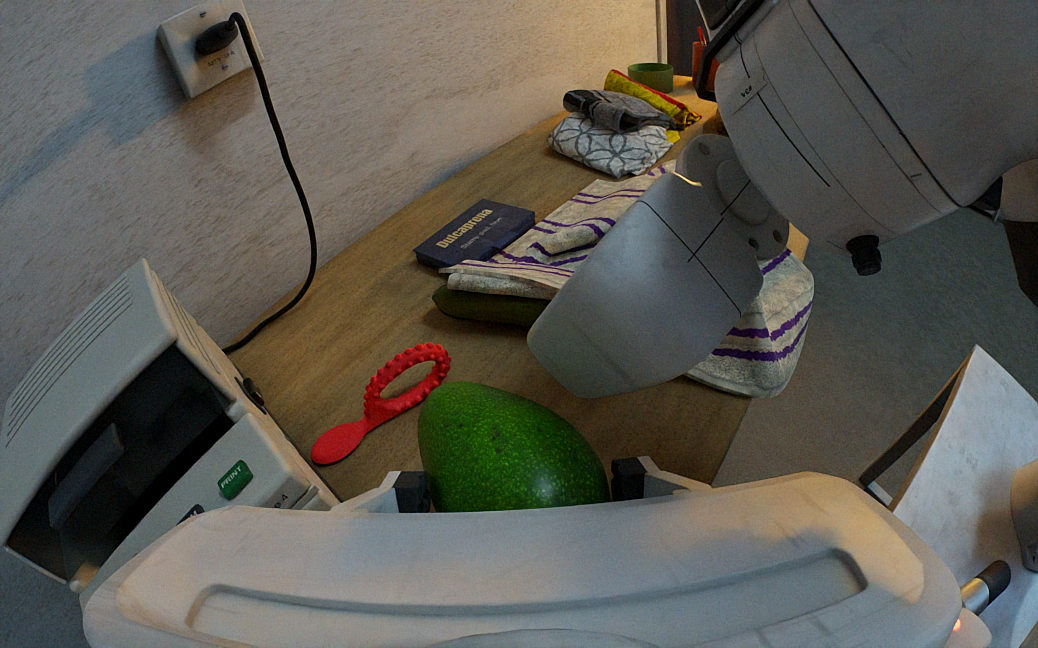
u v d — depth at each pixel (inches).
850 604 2.11
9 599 7.88
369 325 15.40
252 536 3.57
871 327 49.45
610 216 15.50
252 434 8.27
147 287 8.47
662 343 4.95
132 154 10.79
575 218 17.45
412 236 19.26
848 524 3.02
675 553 3.19
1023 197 2.91
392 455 11.39
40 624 9.52
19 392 6.96
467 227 17.49
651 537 3.47
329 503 8.77
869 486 29.12
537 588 2.96
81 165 9.26
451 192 21.75
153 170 11.74
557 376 6.86
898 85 2.34
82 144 8.96
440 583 3.05
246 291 17.04
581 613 2.75
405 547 3.55
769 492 3.88
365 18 15.54
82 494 5.20
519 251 16.56
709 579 2.81
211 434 11.82
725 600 2.64
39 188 8.10
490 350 13.47
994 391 14.55
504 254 16.50
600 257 4.88
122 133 10.12
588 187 19.36
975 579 2.05
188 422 11.57
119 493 10.67
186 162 12.69
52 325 10.13
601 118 20.56
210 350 10.49
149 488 10.44
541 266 13.91
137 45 8.92
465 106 22.55
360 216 20.45
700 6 5.06
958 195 2.67
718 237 5.31
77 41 6.79
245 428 8.42
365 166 19.40
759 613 2.41
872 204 3.40
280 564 3.18
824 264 59.67
